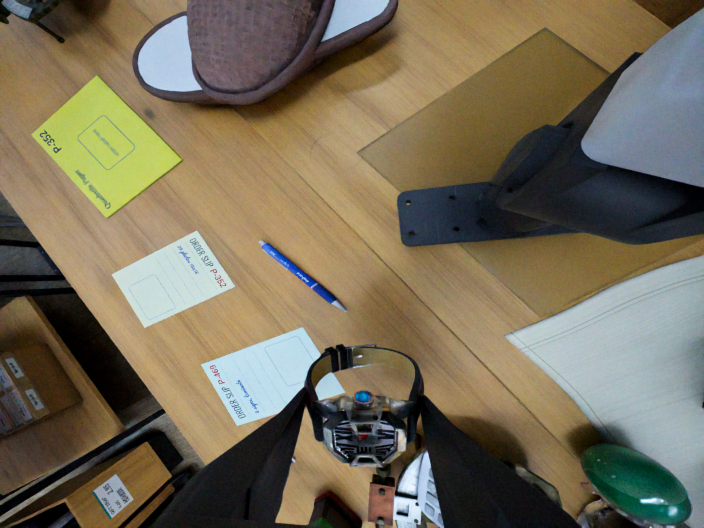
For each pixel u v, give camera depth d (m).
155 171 0.289
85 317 1.435
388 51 0.245
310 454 0.259
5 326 1.219
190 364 0.284
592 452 0.194
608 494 0.176
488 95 0.229
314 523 0.223
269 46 0.199
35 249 1.502
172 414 0.288
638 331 0.208
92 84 0.305
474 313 0.231
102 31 0.306
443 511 0.102
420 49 0.240
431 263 0.238
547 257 0.220
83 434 1.134
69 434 1.149
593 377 0.212
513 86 0.225
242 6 0.184
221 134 0.277
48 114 0.321
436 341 0.237
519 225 0.185
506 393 0.226
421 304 0.239
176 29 0.246
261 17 0.188
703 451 0.200
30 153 0.327
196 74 0.230
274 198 0.266
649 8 0.784
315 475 0.258
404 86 0.242
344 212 0.253
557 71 0.219
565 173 0.088
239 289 0.273
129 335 0.299
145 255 0.295
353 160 0.251
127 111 0.296
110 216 0.302
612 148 0.076
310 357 0.258
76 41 0.314
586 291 0.215
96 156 0.304
